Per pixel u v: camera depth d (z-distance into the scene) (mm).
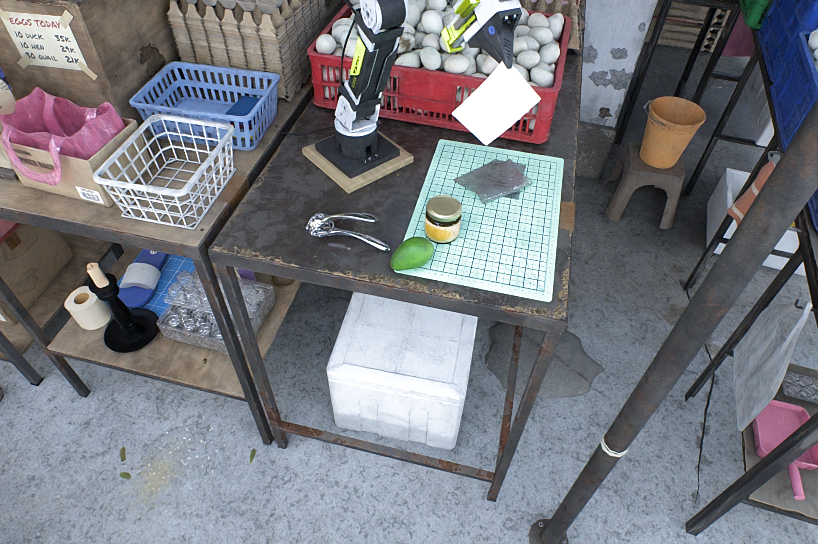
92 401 1848
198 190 1097
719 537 1592
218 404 1851
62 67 1228
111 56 1222
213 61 1406
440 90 1309
